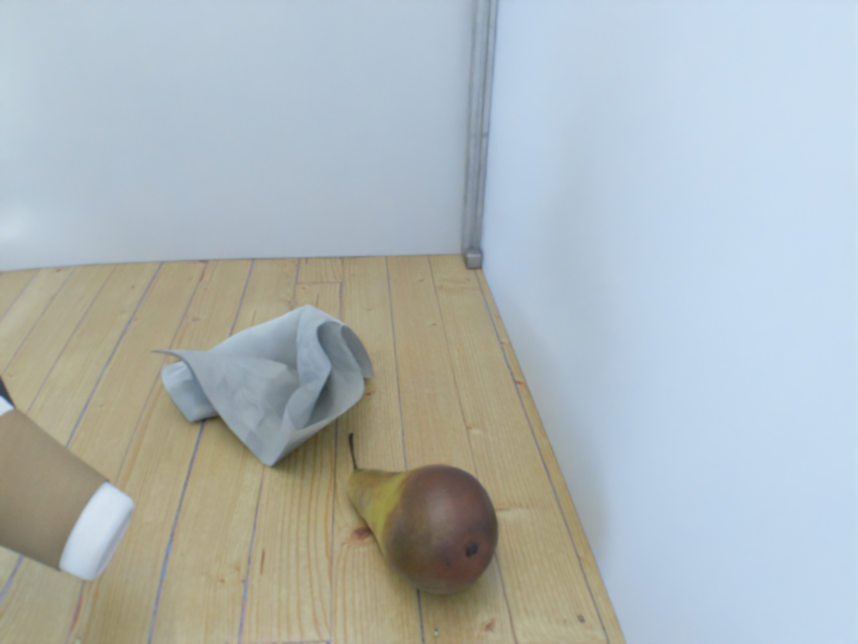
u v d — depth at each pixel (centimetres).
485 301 62.8
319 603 33.6
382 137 63.0
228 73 57.3
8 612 30.7
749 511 21.0
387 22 56.9
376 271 67.3
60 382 48.4
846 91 15.2
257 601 33.4
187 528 37.3
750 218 20.3
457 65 60.1
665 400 27.0
